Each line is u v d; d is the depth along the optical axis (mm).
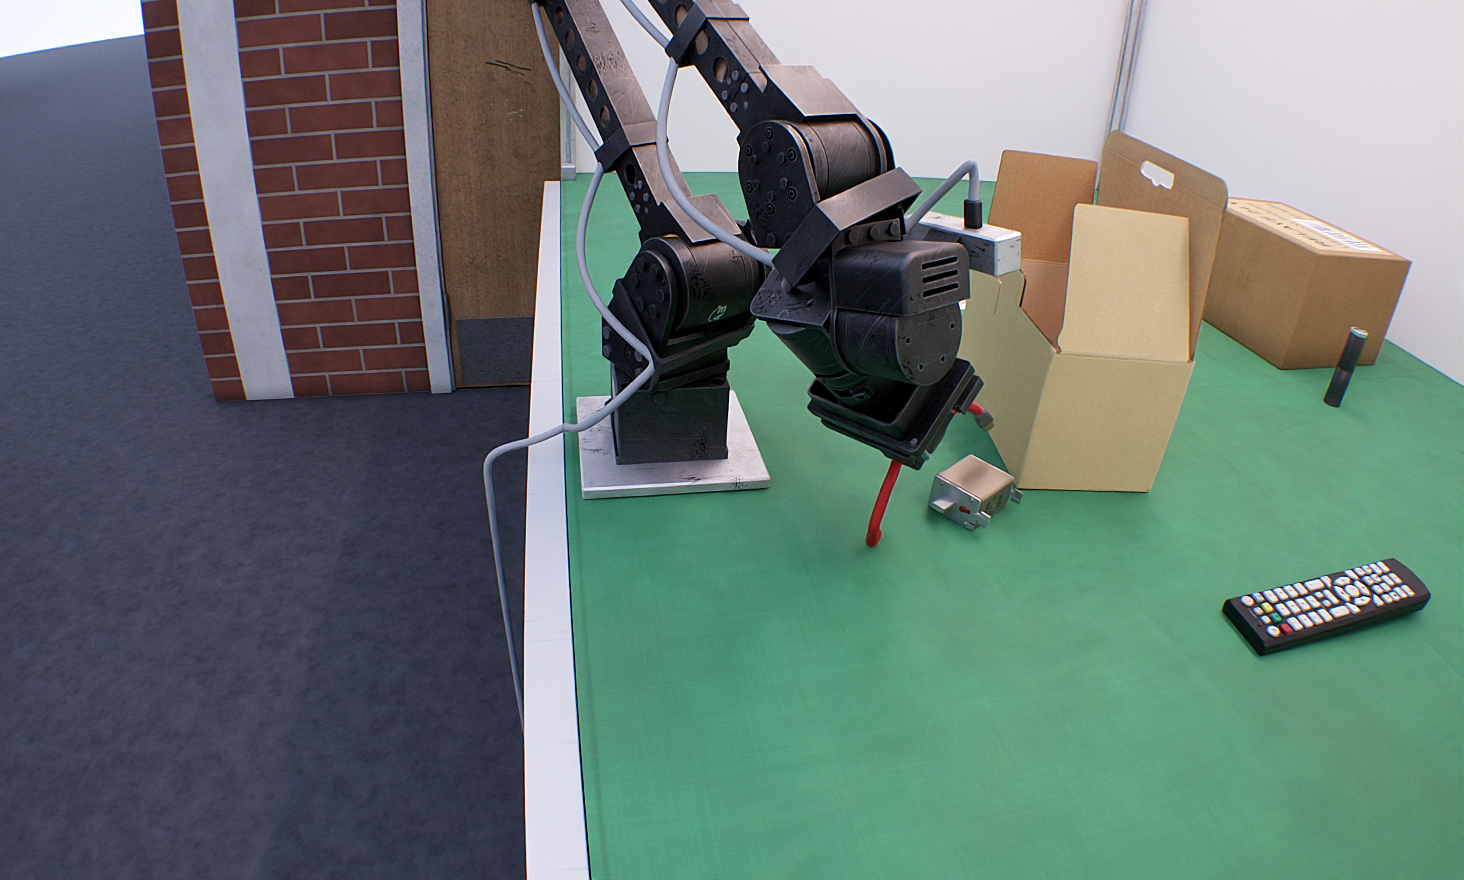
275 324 2034
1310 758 395
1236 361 913
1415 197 958
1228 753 404
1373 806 359
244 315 2003
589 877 345
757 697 448
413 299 2081
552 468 648
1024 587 538
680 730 424
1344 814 357
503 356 2213
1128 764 403
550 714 431
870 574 547
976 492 588
